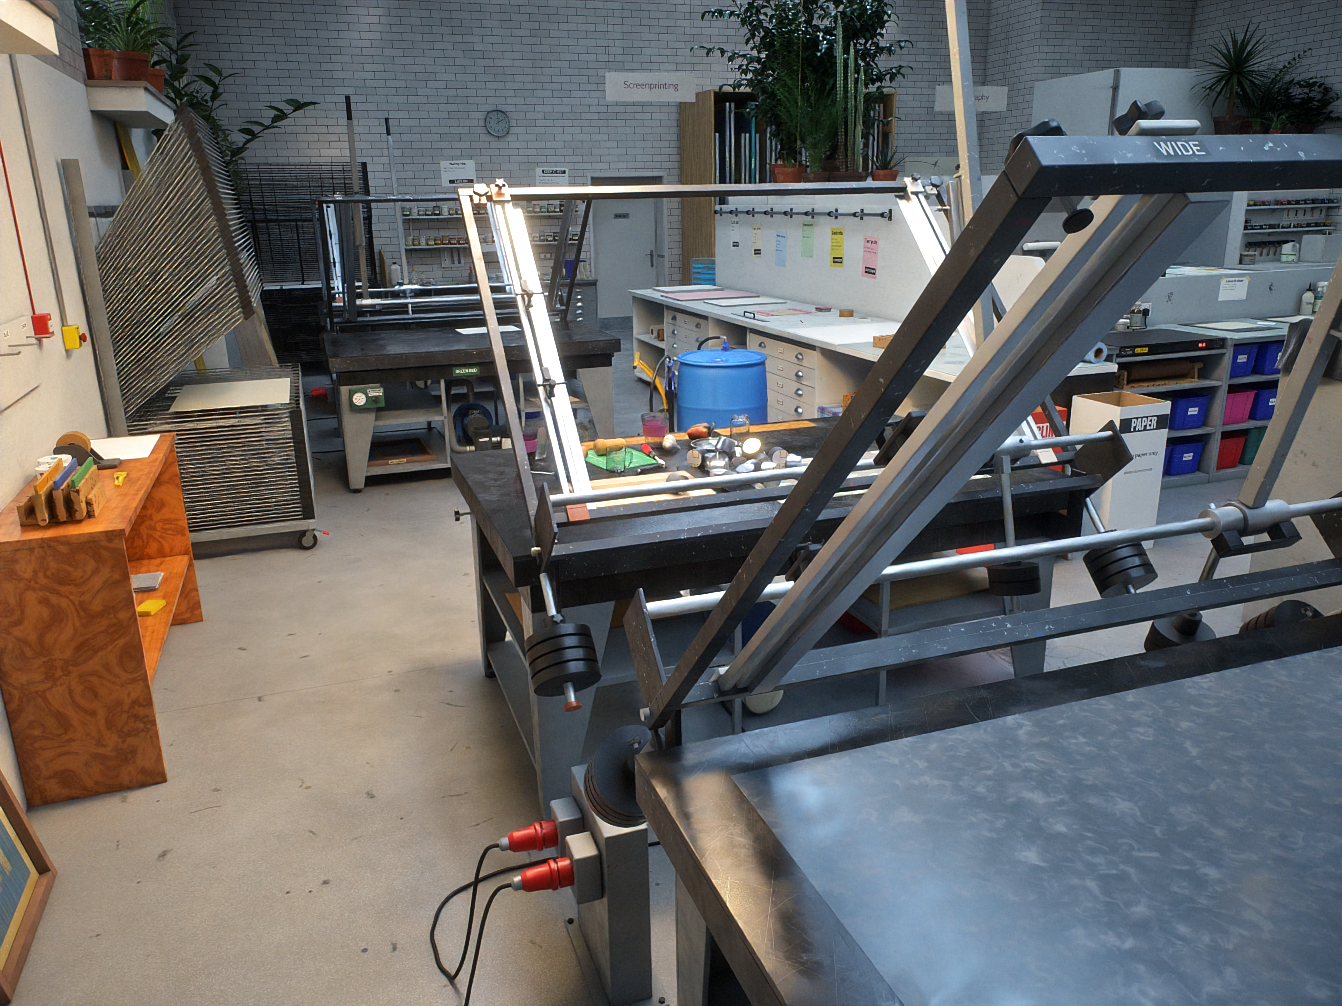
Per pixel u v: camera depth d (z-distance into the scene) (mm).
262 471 5259
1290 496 4004
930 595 3424
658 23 12731
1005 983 1193
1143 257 808
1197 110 12593
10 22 2930
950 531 3163
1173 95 12418
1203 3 13846
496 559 3840
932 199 10421
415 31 11844
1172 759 1650
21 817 2724
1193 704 1823
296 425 5251
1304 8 12517
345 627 4411
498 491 3242
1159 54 13999
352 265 6739
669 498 3114
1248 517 2197
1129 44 13801
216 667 4058
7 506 3261
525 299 2944
